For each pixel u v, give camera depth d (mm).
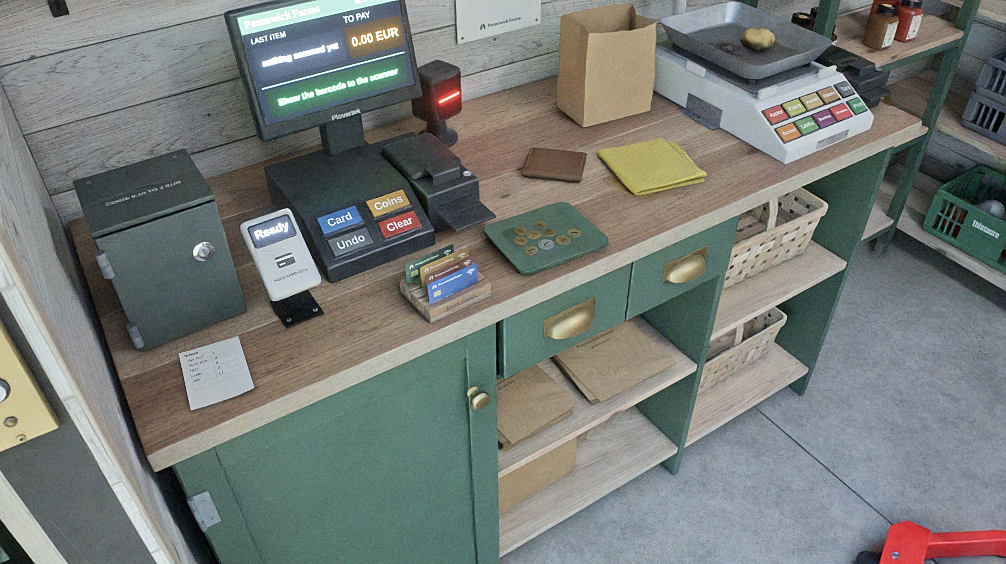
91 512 693
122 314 1133
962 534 1729
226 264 1068
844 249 1859
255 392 1012
